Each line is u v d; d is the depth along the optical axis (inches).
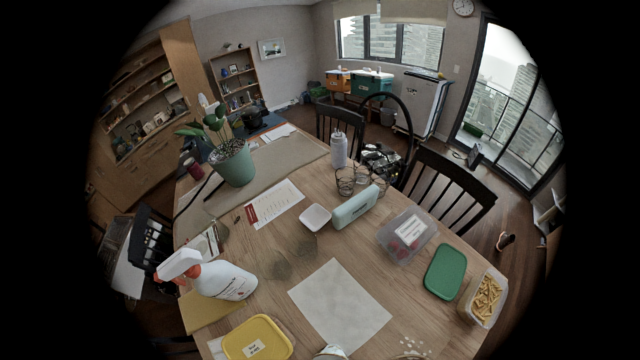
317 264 15.59
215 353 7.71
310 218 19.45
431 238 15.90
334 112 33.58
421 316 10.23
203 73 60.51
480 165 63.09
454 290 10.89
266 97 119.62
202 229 18.98
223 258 16.13
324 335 10.35
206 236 18.29
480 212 15.72
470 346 5.92
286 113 121.96
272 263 15.84
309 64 122.97
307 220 19.26
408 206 19.46
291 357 8.70
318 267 15.35
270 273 15.02
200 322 9.88
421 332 9.05
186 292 12.30
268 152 30.71
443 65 53.41
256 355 7.16
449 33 38.70
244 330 8.71
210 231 18.88
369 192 17.13
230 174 21.32
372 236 17.26
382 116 89.95
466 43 35.82
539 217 31.82
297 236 18.08
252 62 85.74
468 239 39.16
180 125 68.03
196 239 17.90
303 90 138.15
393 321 10.53
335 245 16.97
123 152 46.76
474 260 12.58
